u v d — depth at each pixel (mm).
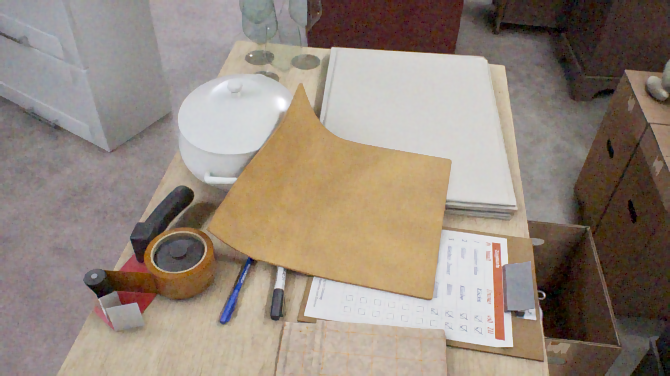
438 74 1271
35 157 2282
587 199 2076
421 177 1012
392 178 1008
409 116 1153
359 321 823
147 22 2218
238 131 918
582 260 1645
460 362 784
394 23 2568
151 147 2347
